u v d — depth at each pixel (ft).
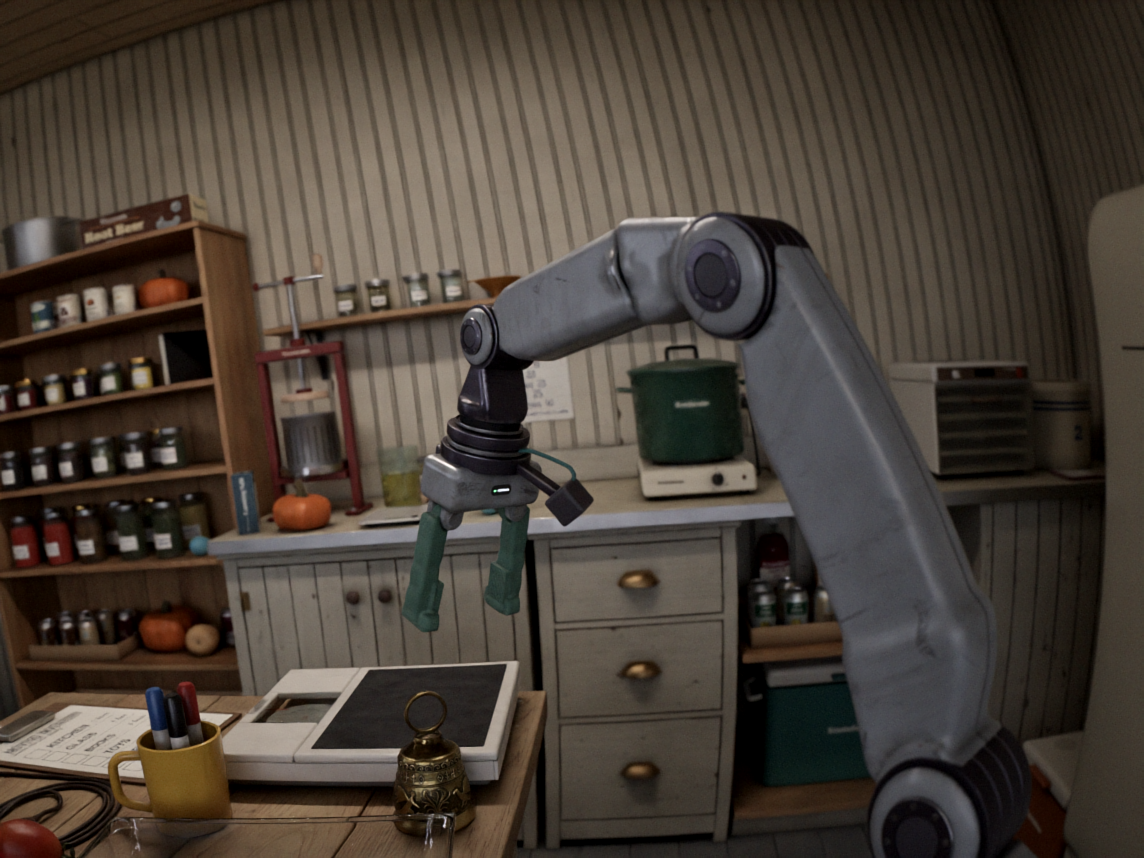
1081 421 4.977
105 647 9.566
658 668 6.518
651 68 7.140
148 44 9.003
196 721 2.781
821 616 6.199
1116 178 4.146
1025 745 4.882
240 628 7.816
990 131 5.736
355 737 2.956
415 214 8.398
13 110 9.805
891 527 1.063
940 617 0.989
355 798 2.843
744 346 1.283
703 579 6.260
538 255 8.042
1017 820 0.927
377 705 3.234
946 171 6.109
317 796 2.900
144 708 4.015
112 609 10.565
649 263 1.456
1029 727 5.222
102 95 9.350
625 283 1.537
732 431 6.420
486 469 2.086
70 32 8.353
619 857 6.747
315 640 7.574
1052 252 5.735
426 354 8.672
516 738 3.110
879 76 6.156
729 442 6.419
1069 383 4.954
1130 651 3.025
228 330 8.552
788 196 6.927
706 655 6.353
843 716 6.361
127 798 2.812
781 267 1.172
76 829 2.811
